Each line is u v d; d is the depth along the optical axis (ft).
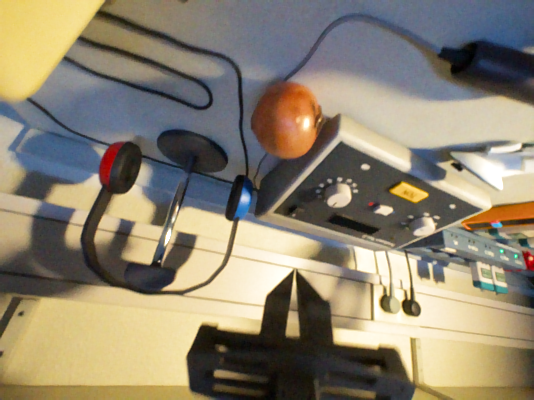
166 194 1.561
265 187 1.309
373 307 1.709
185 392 1.215
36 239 1.071
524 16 0.509
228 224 1.675
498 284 1.926
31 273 1.030
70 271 1.087
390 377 0.456
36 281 1.029
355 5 0.538
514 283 2.912
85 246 0.937
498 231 1.576
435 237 1.663
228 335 0.538
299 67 0.697
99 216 1.048
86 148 1.401
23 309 1.090
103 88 0.929
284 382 0.466
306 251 1.874
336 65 0.685
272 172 1.275
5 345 1.033
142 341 1.275
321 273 1.637
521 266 1.890
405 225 1.279
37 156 1.293
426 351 2.071
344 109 0.839
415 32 0.571
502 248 1.864
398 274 2.213
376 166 0.910
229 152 1.248
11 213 1.063
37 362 1.092
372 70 0.682
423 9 0.525
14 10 0.229
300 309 0.721
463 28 0.548
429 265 2.434
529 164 0.806
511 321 2.395
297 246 1.853
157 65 0.766
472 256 1.764
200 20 0.623
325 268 1.665
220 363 0.492
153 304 1.180
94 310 1.231
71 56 0.803
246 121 0.985
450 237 1.636
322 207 1.148
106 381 1.169
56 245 1.094
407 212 1.173
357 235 1.383
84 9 0.331
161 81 0.848
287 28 0.608
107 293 1.118
